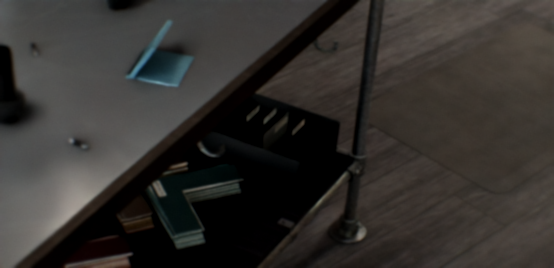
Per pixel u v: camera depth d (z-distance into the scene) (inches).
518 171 114.91
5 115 62.67
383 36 134.47
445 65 129.85
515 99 124.83
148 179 62.07
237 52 70.51
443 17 138.60
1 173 60.29
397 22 137.12
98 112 64.98
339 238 106.00
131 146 62.66
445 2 141.48
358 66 129.18
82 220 57.68
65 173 60.56
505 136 119.38
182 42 71.12
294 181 95.11
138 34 71.63
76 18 72.82
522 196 112.39
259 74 69.42
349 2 77.65
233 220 92.73
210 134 96.56
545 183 114.17
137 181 61.06
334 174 97.99
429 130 119.58
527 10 141.04
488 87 126.41
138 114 65.00
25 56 69.15
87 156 61.78
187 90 67.08
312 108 122.39
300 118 99.83
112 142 62.86
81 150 62.17
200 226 89.86
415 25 136.79
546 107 123.93
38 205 58.42
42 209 58.20
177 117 64.95
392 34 134.92
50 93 66.22
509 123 121.24
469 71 128.75
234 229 91.88
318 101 123.46
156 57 69.41
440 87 125.94
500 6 141.44
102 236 90.44
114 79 67.63
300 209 94.19
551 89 126.74
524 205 111.31
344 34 134.39
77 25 72.17
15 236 56.49
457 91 125.49
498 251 105.89
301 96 124.04
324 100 123.66
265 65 69.67
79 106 65.35
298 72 127.66
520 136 119.51
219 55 70.16
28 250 55.75
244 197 95.05
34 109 64.92
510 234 107.85
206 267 88.26
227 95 66.85
